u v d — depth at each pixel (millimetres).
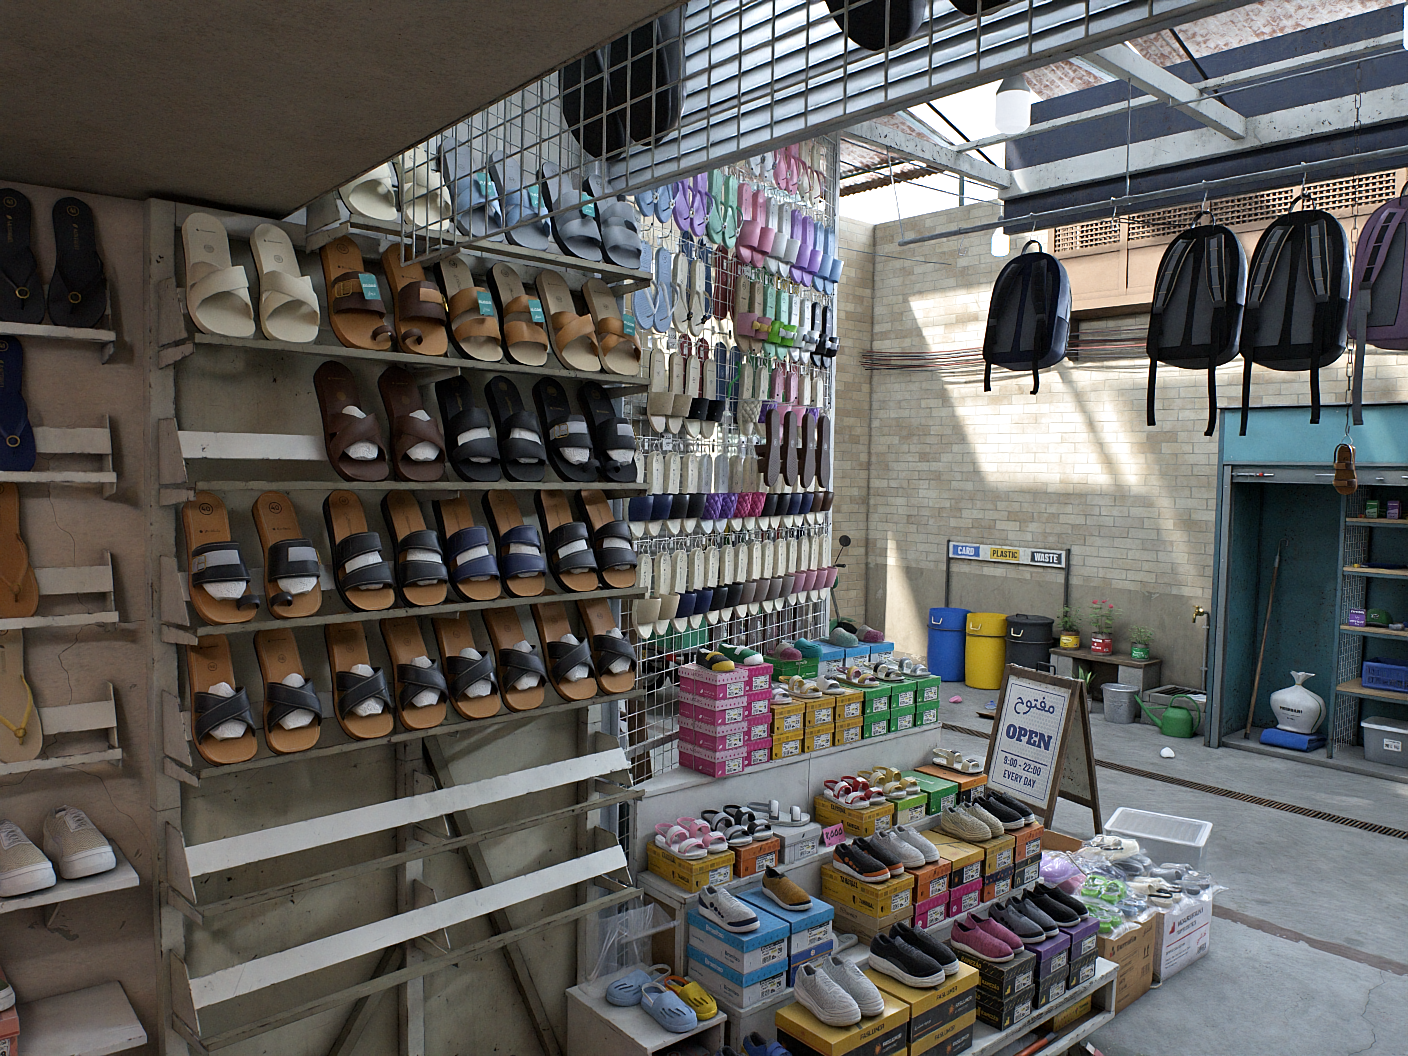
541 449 2312
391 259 2136
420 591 2125
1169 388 7925
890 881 2944
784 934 2647
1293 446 6554
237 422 2036
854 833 3213
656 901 2823
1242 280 3190
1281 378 7288
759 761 3180
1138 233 8050
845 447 10039
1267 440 6678
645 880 2853
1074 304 8028
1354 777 6307
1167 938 3704
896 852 3069
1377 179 6419
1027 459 8905
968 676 8928
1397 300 2809
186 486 1972
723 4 2326
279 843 1977
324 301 2151
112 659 1953
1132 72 3440
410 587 2114
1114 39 1678
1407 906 4363
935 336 9622
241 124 1494
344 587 2006
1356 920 4227
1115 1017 3461
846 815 3231
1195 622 7571
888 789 3321
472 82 1325
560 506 2488
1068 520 8617
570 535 2399
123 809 1977
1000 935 2967
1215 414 3169
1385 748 6459
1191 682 7840
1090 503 8460
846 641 3780
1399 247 2830
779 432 3330
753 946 2577
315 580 1960
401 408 2144
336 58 1246
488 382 2360
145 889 2010
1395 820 5495
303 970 2015
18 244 1771
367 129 1516
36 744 1796
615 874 2655
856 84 2080
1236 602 7199
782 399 3726
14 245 1767
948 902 3128
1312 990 3637
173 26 1150
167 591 1880
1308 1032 3352
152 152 1630
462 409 2255
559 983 2703
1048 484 8754
